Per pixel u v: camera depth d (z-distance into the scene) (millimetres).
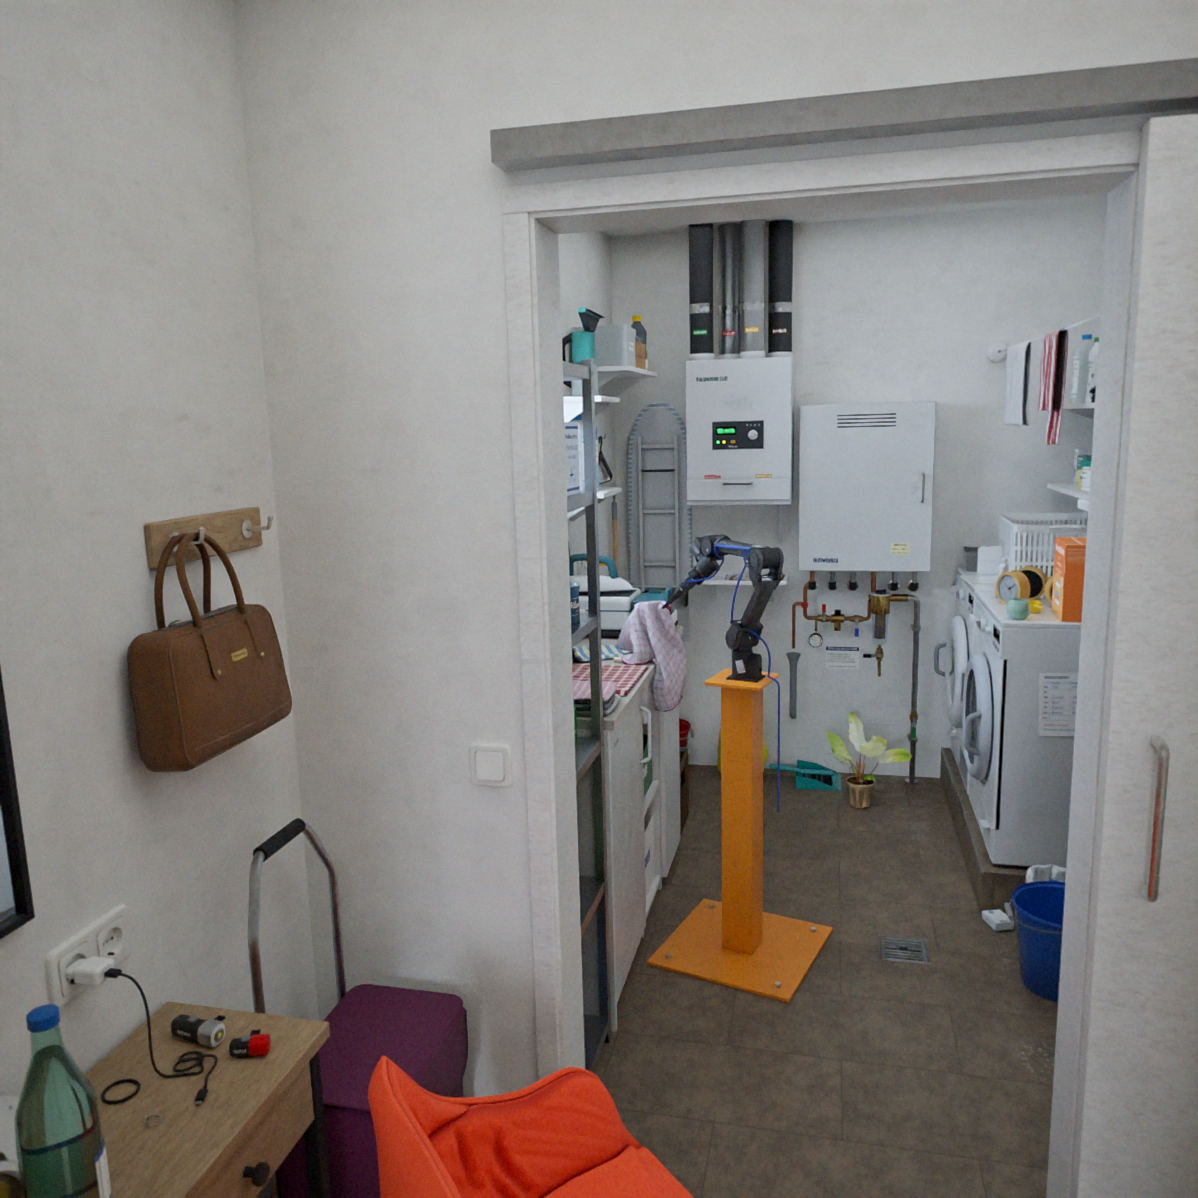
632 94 1542
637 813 3005
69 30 1312
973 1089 2445
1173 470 1408
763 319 4164
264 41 1665
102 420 1383
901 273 4209
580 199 1580
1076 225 4022
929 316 4213
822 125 1428
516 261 1622
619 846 2752
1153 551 1433
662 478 4563
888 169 1467
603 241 4338
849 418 4157
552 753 1773
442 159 1630
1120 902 1532
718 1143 2286
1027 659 3161
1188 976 1528
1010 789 3246
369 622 1813
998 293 4134
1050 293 4089
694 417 4235
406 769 1849
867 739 4598
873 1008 2791
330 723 1870
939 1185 2144
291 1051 1385
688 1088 2478
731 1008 2810
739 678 2948
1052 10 1390
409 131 1635
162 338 1503
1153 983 1542
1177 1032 1547
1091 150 1401
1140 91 1329
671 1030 2716
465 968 1896
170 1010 1492
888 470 4158
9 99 1219
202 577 1608
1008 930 3192
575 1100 1560
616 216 1617
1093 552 1595
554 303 1736
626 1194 1478
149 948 1495
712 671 4715
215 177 1625
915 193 1509
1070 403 4087
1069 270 4057
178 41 1529
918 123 1403
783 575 4509
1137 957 1541
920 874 3598
